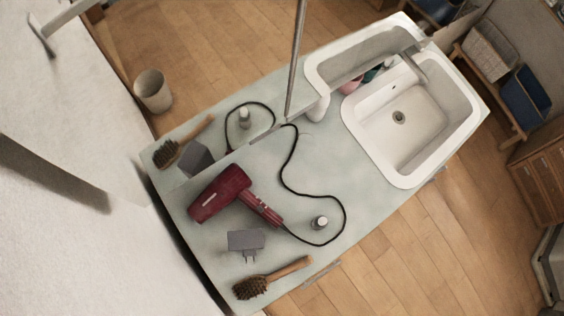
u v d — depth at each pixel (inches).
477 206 65.15
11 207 7.01
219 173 29.73
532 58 55.40
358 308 56.35
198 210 28.13
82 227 12.30
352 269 59.47
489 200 65.80
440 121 42.01
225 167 32.23
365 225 30.71
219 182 28.59
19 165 8.79
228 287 27.85
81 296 8.54
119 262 14.17
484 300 55.92
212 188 28.54
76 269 9.47
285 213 30.85
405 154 39.77
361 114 38.91
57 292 7.17
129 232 18.69
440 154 33.82
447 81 39.18
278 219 29.21
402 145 40.22
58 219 10.30
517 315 53.16
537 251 58.85
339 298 57.14
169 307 16.44
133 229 19.87
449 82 38.94
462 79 38.58
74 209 12.47
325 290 57.73
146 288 15.29
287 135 33.83
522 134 59.85
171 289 19.16
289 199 31.38
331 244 29.90
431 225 63.26
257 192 31.48
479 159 69.87
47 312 5.88
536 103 59.45
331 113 35.06
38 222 8.49
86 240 11.95
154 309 14.22
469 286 57.60
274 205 31.09
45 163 11.47
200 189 31.26
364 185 32.24
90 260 11.15
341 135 34.15
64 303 7.15
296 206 31.15
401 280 58.63
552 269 50.61
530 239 61.67
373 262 60.09
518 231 62.65
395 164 39.19
